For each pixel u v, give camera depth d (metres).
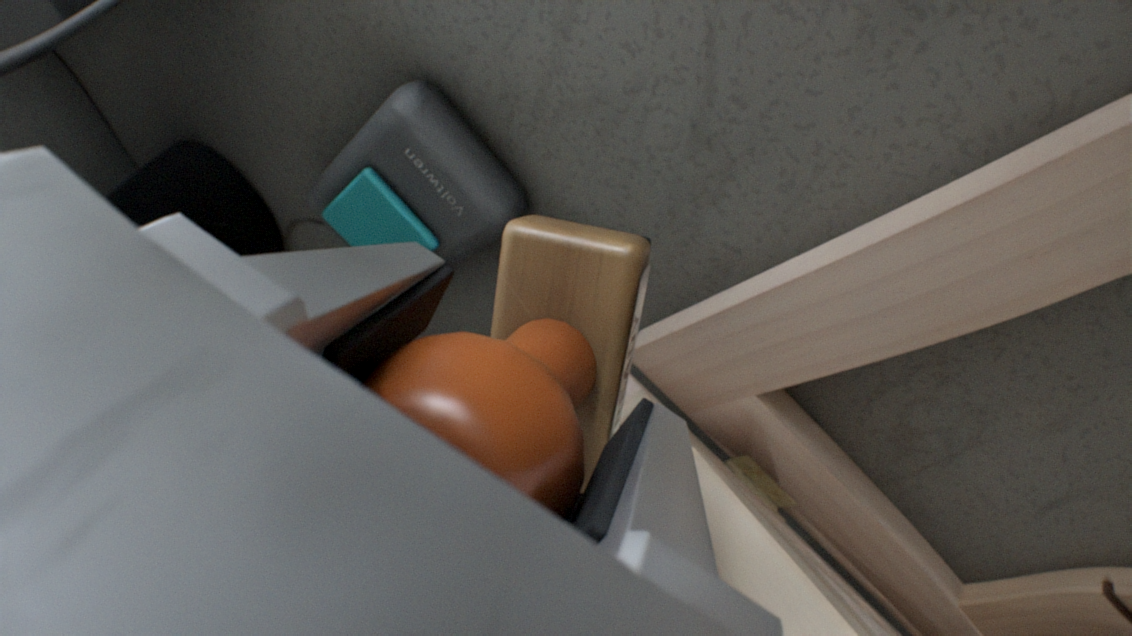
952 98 0.117
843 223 0.148
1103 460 0.153
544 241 0.115
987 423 0.167
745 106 0.140
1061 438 0.157
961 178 0.127
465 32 0.161
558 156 0.175
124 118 0.279
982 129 0.118
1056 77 0.103
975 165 0.124
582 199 0.182
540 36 0.152
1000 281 0.127
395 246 0.090
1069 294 0.120
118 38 0.236
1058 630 0.197
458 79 0.173
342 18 0.177
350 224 0.209
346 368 0.076
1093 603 0.179
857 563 0.225
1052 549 0.186
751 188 0.154
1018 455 0.169
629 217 0.178
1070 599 0.183
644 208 0.173
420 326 0.096
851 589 0.201
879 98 0.125
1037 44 0.101
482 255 0.222
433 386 0.073
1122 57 0.096
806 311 0.158
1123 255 0.108
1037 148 0.111
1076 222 0.109
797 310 0.159
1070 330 0.136
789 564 0.090
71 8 0.140
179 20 0.210
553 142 0.172
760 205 0.156
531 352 0.102
